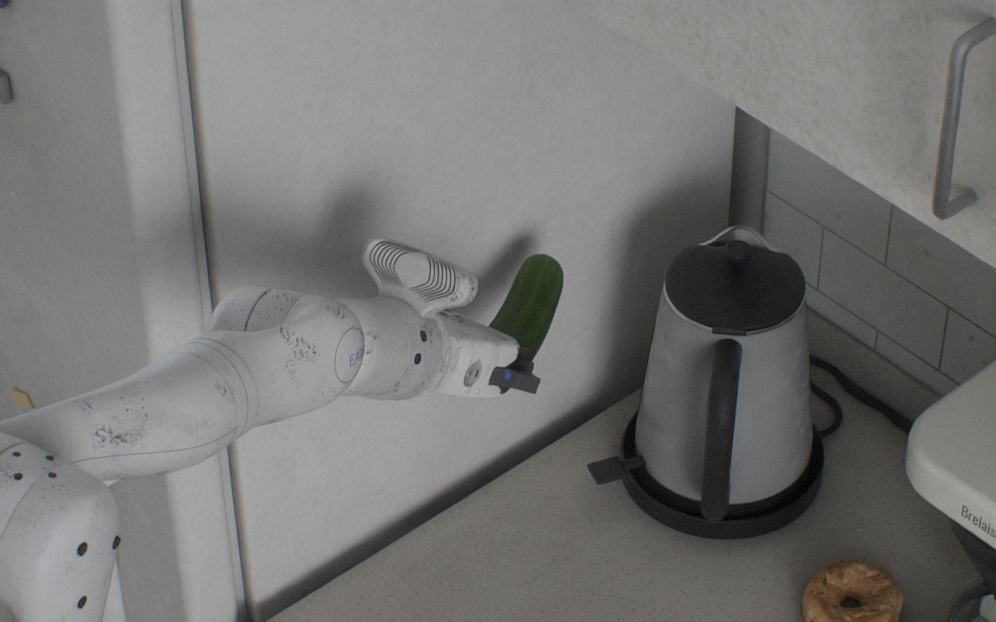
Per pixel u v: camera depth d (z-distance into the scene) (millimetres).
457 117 1943
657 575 2091
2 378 2128
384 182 1922
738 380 1984
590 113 2059
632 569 2096
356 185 1901
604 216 2147
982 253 1536
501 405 2183
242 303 1642
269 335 1586
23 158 1871
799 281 2044
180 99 1730
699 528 2116
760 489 2104
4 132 1878
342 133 1860
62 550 1344
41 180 1862
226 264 1843
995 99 1464
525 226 2076
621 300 2230
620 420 2237
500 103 1971
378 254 1799
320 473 2051
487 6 1901
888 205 2127
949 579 2083
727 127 2209
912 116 1530
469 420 2161
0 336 2085
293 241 1883
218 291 1858
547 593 2076
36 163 1855
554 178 2070
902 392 2220
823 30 1559
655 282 2254
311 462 2036
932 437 1716
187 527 1968
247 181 1814
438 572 2095
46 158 1836
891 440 2215
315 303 1630
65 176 1823
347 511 2104
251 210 1833
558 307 2168
